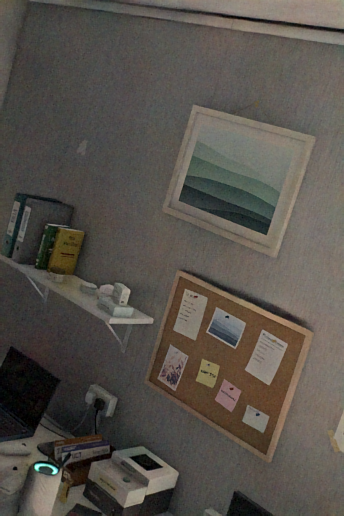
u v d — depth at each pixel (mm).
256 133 2219
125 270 2581
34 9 3070
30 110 3038
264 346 2140
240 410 2185
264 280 2173
